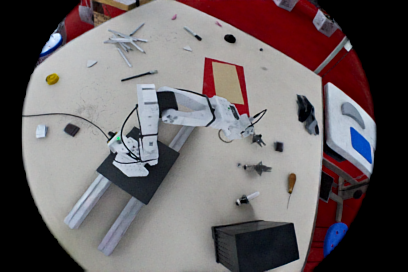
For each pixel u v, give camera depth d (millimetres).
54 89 483
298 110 694
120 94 532
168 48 705
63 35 1502
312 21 4339
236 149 531
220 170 483
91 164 408
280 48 2601
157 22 797
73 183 374
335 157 747
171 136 501
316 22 4190
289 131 627
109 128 467
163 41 724
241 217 430
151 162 365
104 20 1016
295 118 674
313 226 459
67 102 473
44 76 497
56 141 410
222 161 499
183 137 475
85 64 562
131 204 361
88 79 533
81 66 553
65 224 325
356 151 698
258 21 2980
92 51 602
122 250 333
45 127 406
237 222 422
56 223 318
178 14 888
